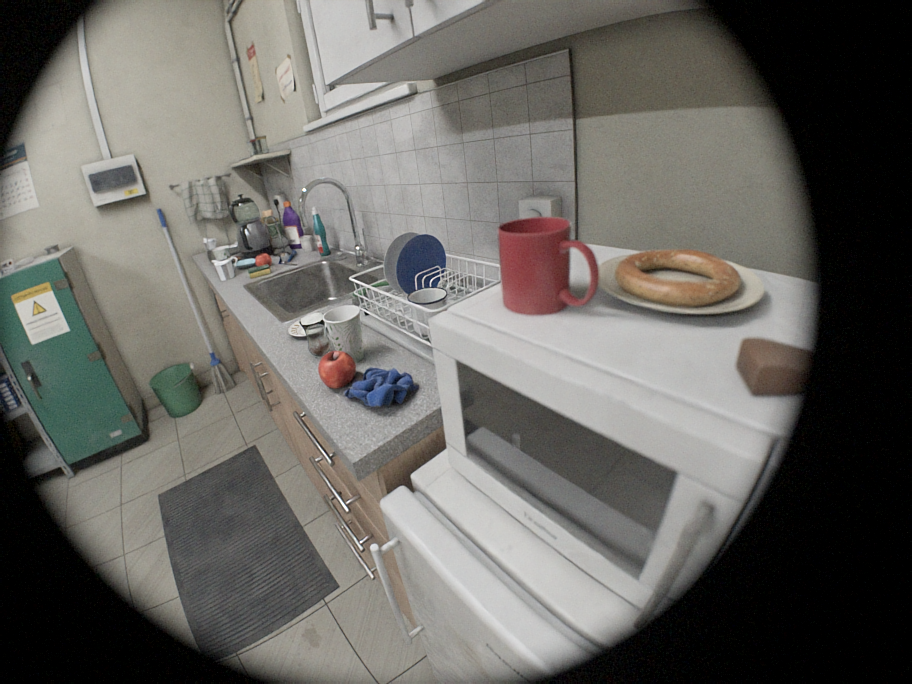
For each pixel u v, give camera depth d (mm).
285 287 1515
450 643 509
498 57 751
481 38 572
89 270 1946
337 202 1605
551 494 384
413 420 586
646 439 259
